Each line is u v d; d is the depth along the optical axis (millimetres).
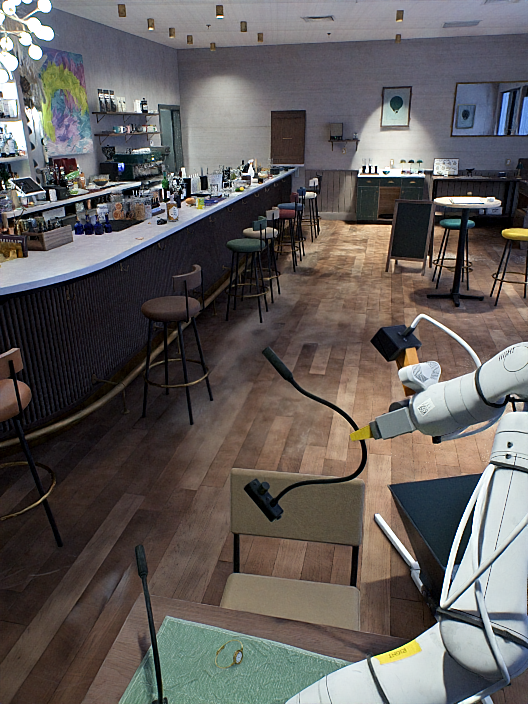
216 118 10804
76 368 3512
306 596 1694
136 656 1186
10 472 3119
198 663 1167
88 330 3608
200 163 11200
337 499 1651
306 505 1673
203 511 2781
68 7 6680
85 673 1967
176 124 10863
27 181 5678
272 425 3563
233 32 8685
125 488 2966
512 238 5537
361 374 4265
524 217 8083
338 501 1652
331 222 10767
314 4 6718
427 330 5141
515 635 550
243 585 1738
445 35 9313
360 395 3938
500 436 674
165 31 8498
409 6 6918
